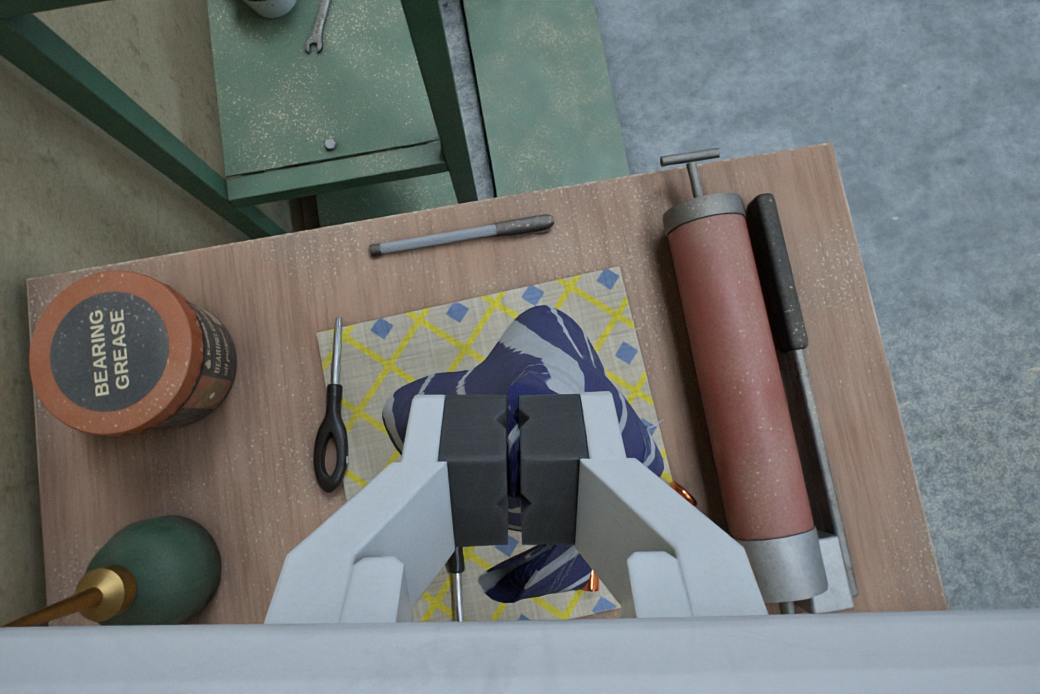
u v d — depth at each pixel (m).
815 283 0.512
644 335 0.510
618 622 0.062
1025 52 1.425
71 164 0.630
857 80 1.425
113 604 0.406
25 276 0.543
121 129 0.641
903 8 1.446
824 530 0.486
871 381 0.501
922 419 1.318
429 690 0.055
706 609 0.070
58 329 0.432
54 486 0.504
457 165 0.857
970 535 1.284
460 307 0.513
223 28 0.874
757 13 1.452
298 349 0.514
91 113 0.607
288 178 0.845
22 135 0.568
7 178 0.541
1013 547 1.279
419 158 0.845
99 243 0.654
